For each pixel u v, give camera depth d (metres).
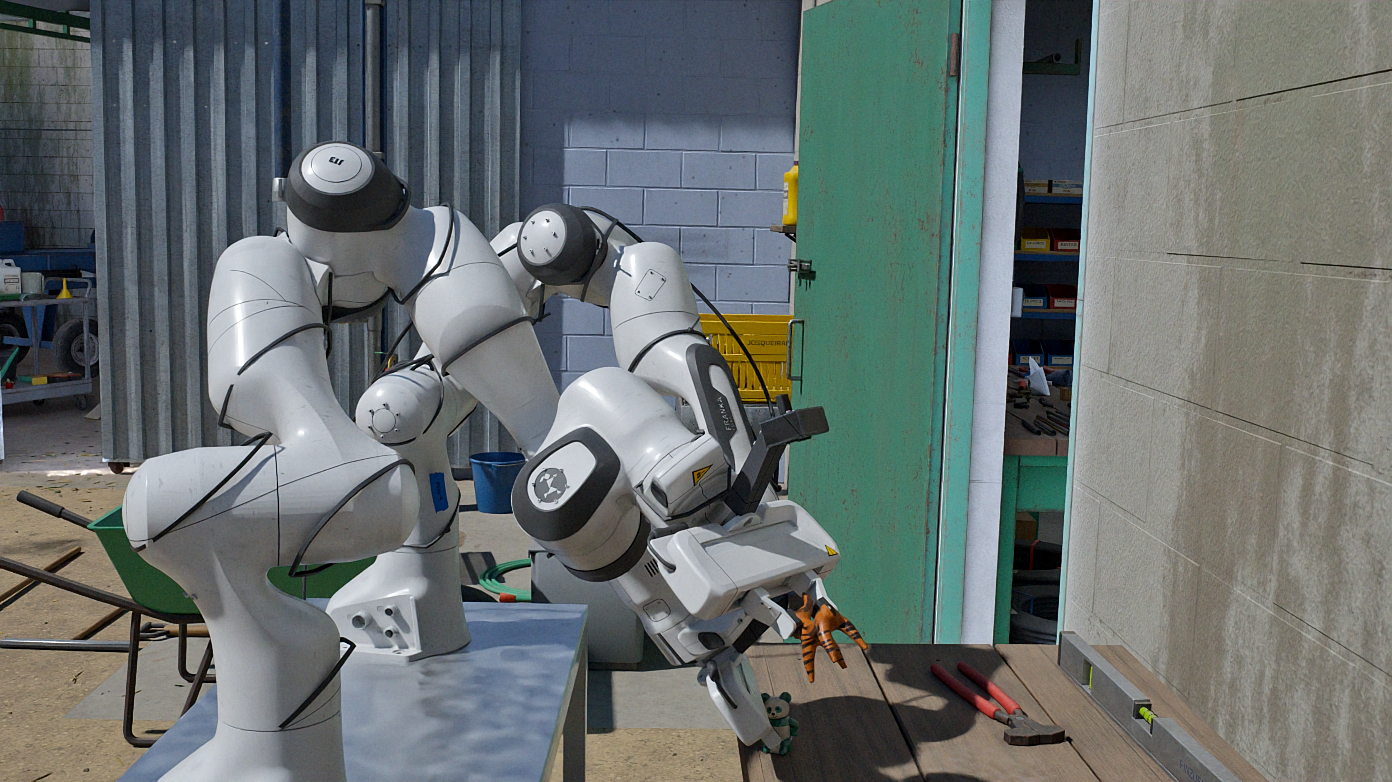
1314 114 1.451
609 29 6.906
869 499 3.639
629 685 4.056
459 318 1.279
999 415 3.283
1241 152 1.637
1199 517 1.747
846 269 3.768
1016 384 4.678
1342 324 1.386
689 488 1.145
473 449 7.091
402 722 1.544
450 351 1.291
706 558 1.100
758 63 6.953
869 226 3.611
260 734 1.151
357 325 6.985
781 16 6.926
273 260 1.276
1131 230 2.020
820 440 3.976
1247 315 1.614
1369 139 1.335
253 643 1.139
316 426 1.179
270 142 6.848
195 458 1.131
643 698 3.949
